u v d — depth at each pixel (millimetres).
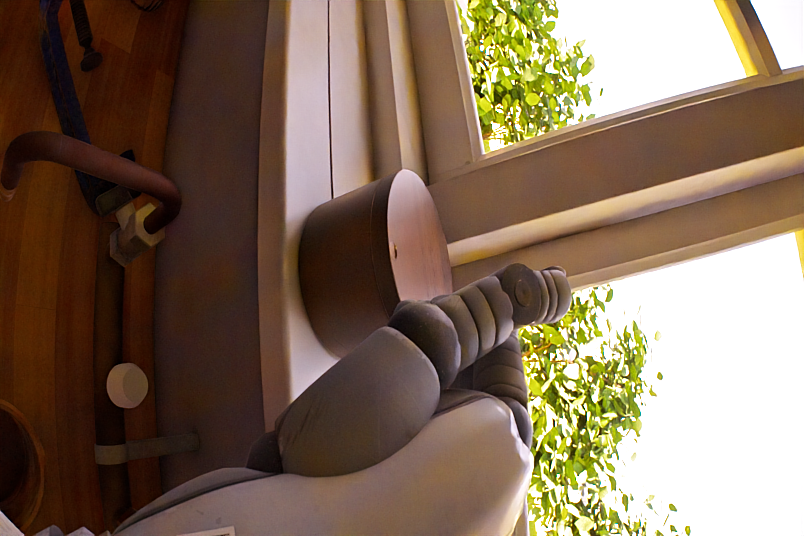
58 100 262
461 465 75
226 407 281
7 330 208
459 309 99
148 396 333
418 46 373
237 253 295
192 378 309
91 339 286
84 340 279
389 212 183
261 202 212
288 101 219
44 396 231
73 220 282
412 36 379
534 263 292
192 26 423
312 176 232
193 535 52
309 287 200
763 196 206
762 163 179
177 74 418
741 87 219
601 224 271
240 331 281
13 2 209
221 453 279
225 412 281
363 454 70
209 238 319
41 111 251
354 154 285
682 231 238
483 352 103
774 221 200
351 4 323
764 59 208
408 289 189
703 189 218
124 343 319
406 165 308
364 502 65
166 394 332
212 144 340
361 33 333
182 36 429
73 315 272
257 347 269
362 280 185
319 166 240
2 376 197
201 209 333
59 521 214
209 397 294
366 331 196
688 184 207
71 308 271
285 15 231
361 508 64
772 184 203
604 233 267
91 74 305
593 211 240
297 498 62
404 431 76
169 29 409
